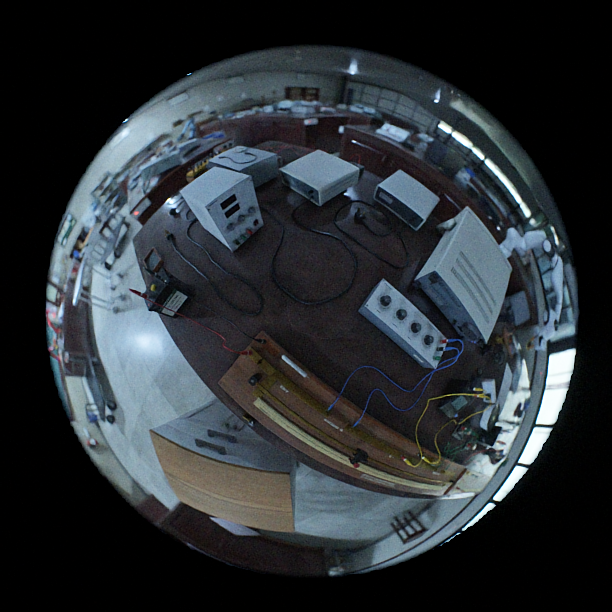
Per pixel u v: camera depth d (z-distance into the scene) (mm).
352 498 896
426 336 385
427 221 605
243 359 383
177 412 1038
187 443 433
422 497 266
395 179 505
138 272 1360
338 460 321
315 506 851
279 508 335
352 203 580
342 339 443
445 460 303
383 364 431
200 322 427
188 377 1150
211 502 287
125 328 1163
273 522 288
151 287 298
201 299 445
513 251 799
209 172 320
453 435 360
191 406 1080
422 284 464
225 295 453
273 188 583
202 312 435
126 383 986
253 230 491
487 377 428
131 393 969
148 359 1129
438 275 357
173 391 1091
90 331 984
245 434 687
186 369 1166
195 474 342
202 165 525
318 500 886
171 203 563
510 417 345
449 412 365
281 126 1367
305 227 525
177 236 502
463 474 255
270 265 484
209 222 371
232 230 391
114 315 1172
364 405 399
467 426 359
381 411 396
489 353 458
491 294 323
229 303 441
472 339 364
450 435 364
